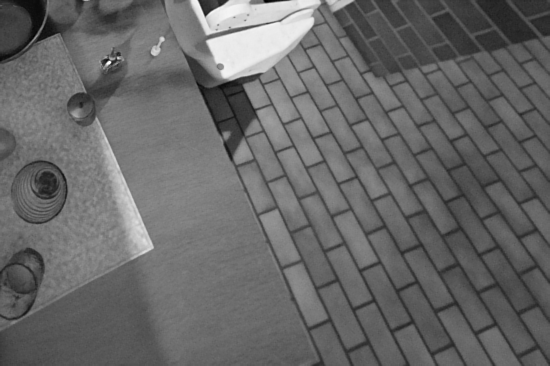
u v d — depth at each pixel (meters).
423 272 1.193
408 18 1.266
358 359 1.100
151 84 0.741
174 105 0.722
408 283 1.181
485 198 1.286
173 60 0.763
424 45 1.238
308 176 1.323
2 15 0.808
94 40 0.785
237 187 0.656
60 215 0.636
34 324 0.573
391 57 1.381
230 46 1.152
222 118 1.417
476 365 1.091
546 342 1.112
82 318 0.576
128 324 0.572
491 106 1.427
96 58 0.767
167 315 0.576
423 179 1.315
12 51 0.769
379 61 1.441
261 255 0.610
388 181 1.313
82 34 0.791
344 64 1.508
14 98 0.727
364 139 1.377
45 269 0.602
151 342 0.562
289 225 1.256
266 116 1.419
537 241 1.228
